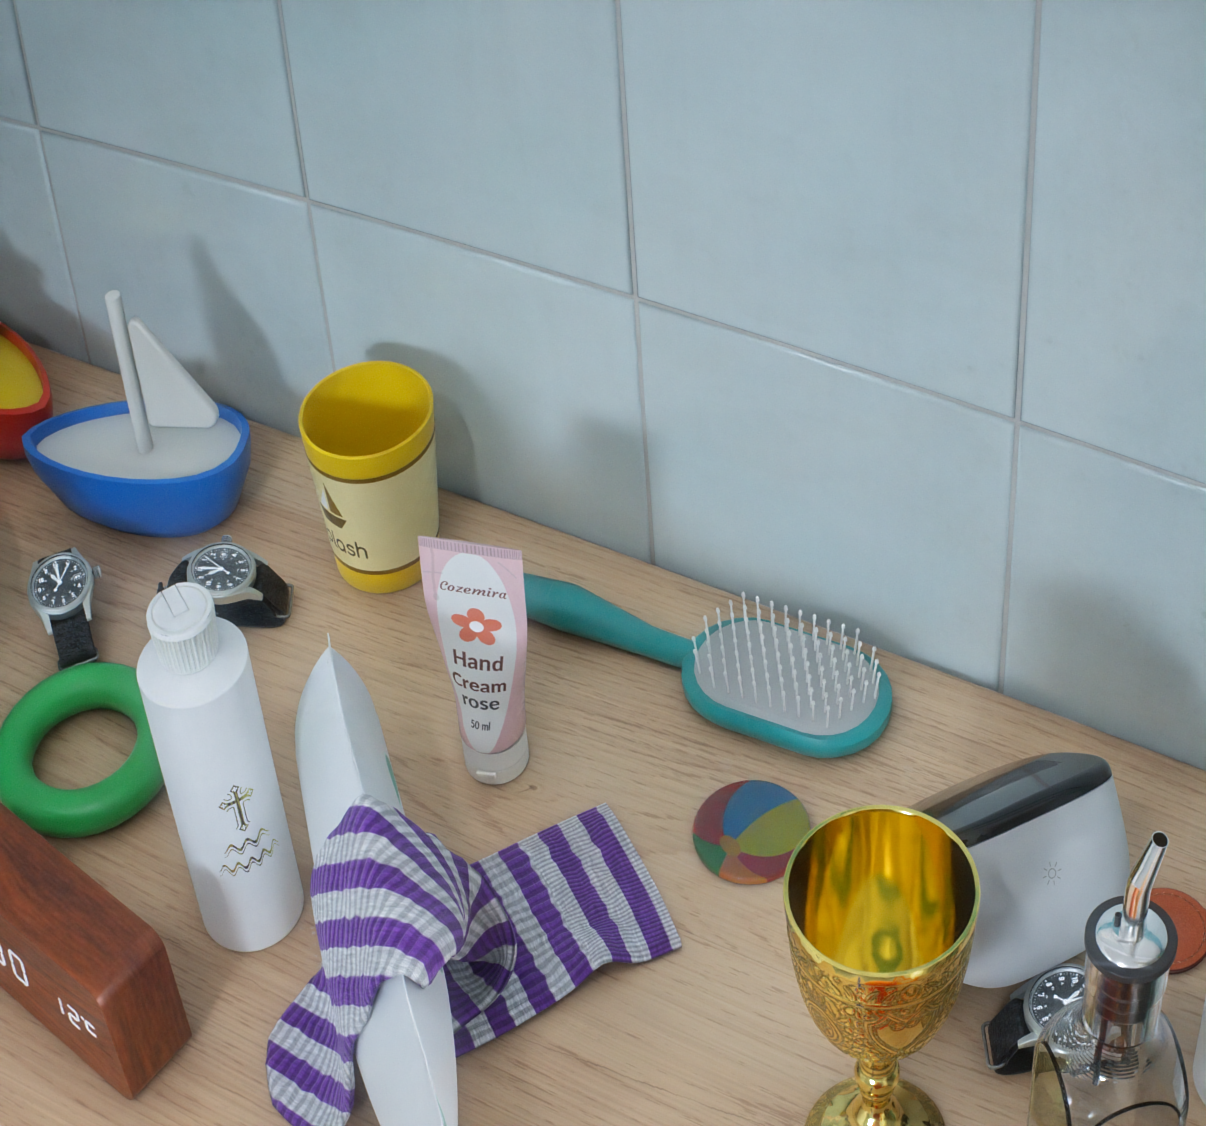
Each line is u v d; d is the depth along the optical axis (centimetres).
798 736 109.5
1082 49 88.3
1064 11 87.6
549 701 113.1
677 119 100.6
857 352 104.3
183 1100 98.3
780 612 116.7
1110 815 95.7
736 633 113.4
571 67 101.6
